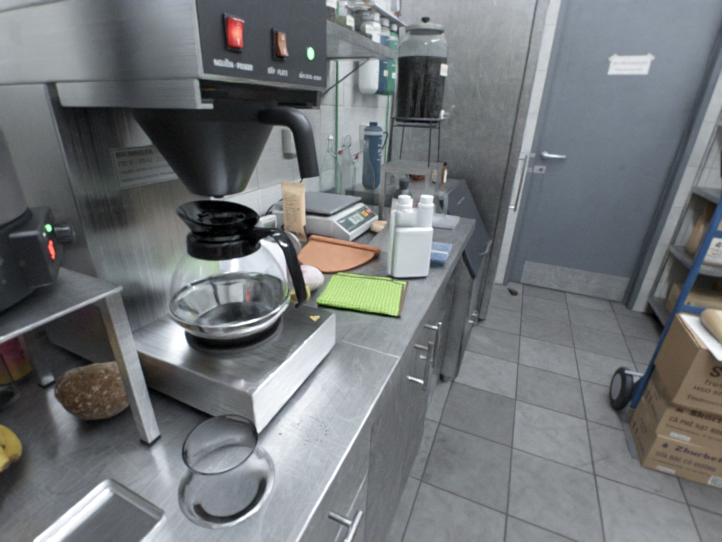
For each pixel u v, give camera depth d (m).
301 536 0.350
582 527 1.203
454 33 1.796
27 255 0.295
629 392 1.600
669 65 2.091
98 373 0.436
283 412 0.491
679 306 1.373
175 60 0.290
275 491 0.389
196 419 0.475
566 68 2.301
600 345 2.181
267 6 0.334
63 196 0.424
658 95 2.162
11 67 0.378
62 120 0.389
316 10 0.404
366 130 1.558
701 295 2.136
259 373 0.450
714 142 2.075
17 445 0.402
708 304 2.067
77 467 0.405
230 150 0.392
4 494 0.372
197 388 0.456
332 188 1.565
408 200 0.819
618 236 2.527
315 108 0.463
